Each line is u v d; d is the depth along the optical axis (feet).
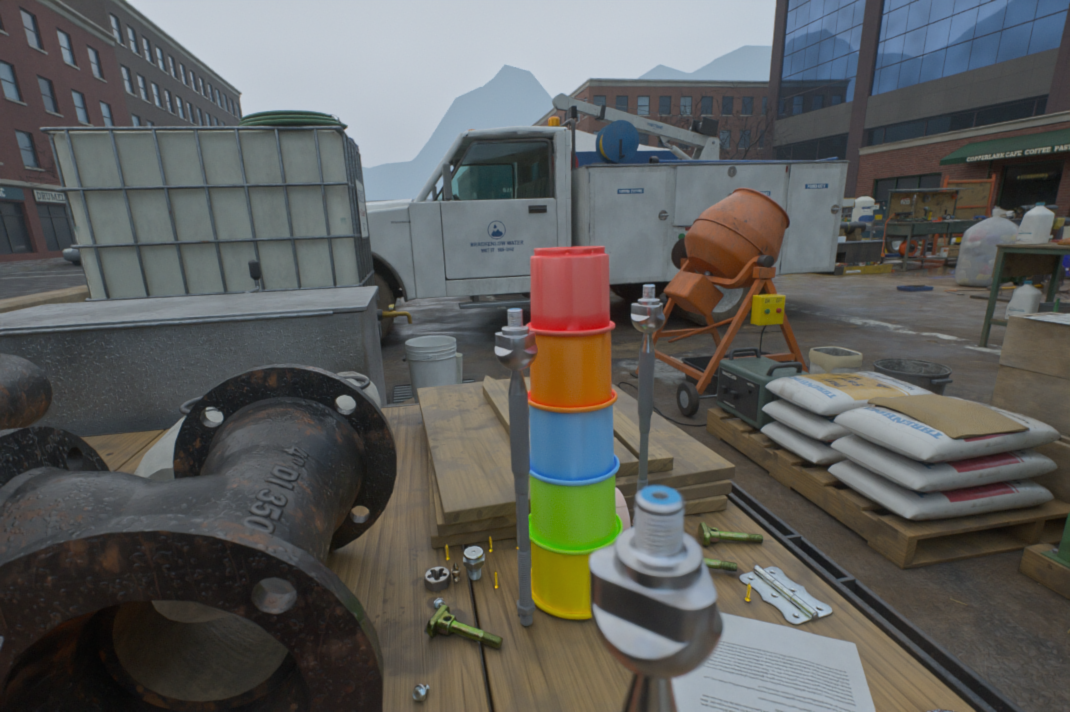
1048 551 5.226
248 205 7.601
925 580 5.346
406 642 1.588
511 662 1.503
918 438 5.469
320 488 1.543
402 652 1.551
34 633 0.842
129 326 3.347
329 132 7.656
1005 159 52.070
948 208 33.849
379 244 15.643
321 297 4.128
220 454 1.617
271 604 0.931
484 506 1.999
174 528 0.850
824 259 17.915
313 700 0.976
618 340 16.529
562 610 1.664
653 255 16.707
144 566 0.848
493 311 22.964
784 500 6.938
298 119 7.420
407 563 1.962
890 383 7.137
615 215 16.133
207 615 1.426
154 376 3.487
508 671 1.474
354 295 4.177
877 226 44.537
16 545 1.156
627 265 16.629
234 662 1.272
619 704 1.361
